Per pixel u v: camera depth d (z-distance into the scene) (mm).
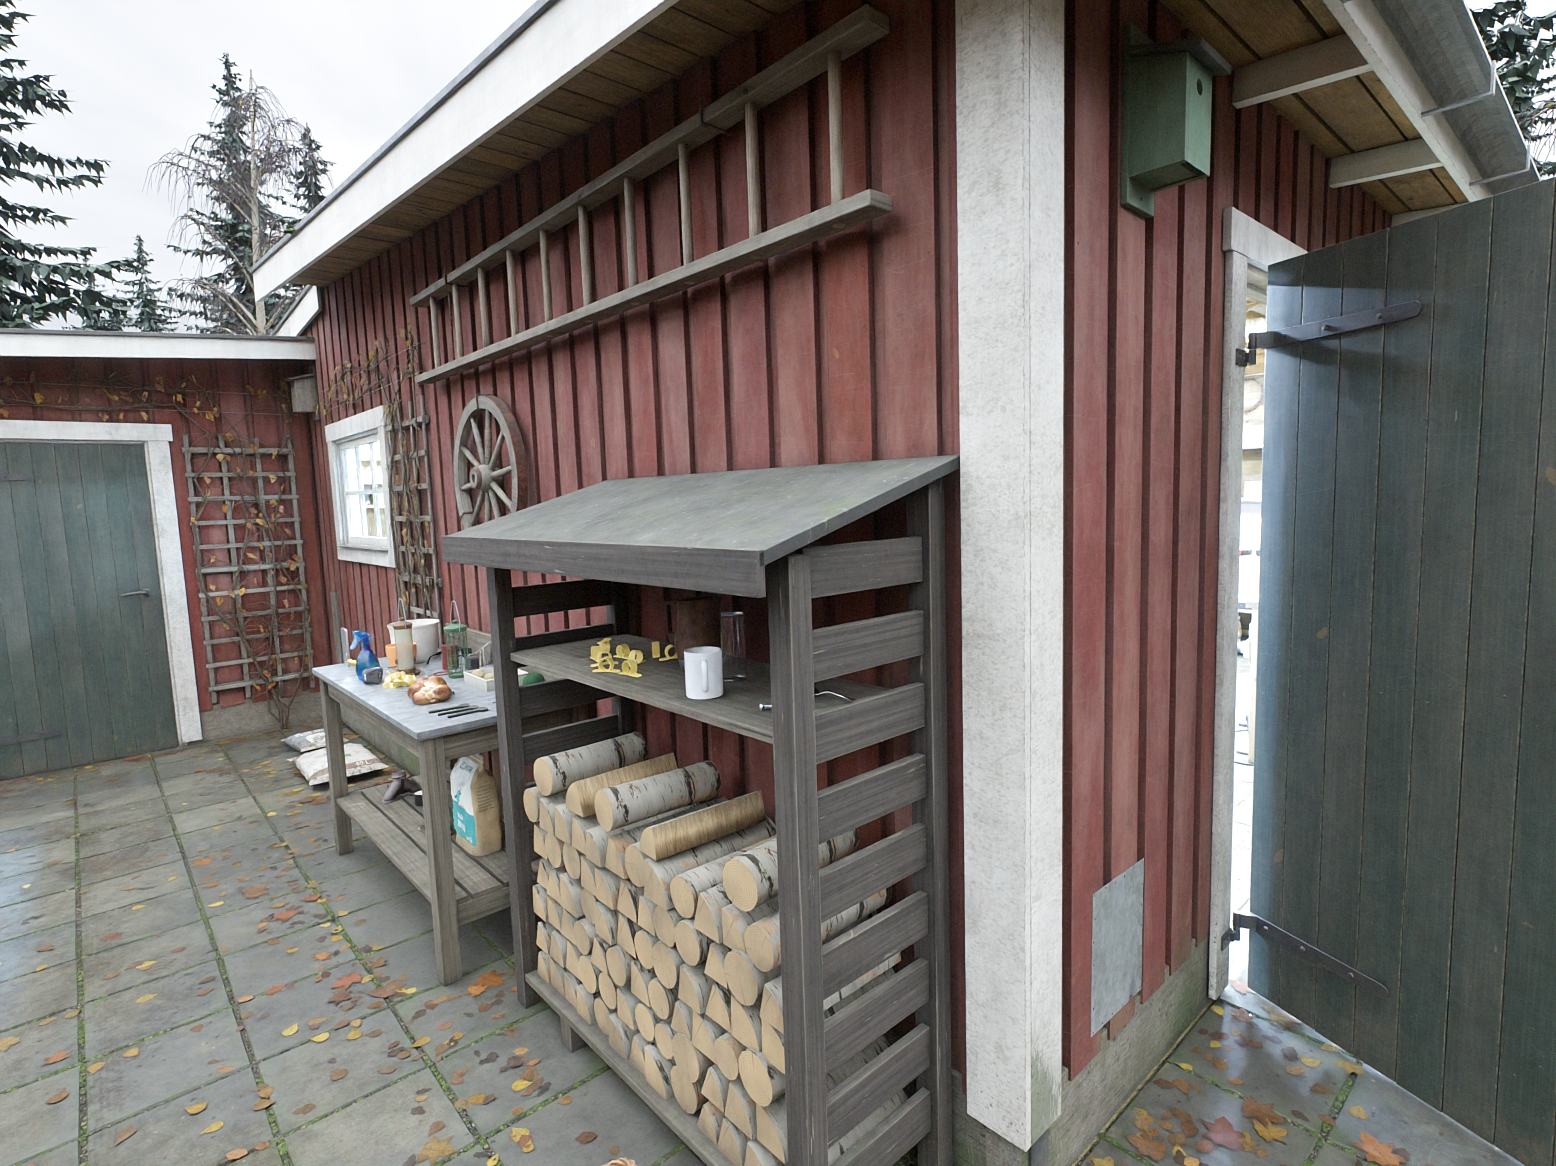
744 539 1321
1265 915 2269
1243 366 2148
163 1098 2068
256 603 5434
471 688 2953
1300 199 2459
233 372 5277
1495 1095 1756
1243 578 7048
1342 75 1897
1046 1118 1629
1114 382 1709
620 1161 1516
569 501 2309
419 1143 1895
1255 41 1911
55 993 2544
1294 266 2060
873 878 1533
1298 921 2173
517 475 2949
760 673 1918
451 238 3395
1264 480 2180
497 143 2605
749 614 2108
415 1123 1957
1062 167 1471
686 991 1746
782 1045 1524
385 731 2800
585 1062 2150
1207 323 2046
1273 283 2117
